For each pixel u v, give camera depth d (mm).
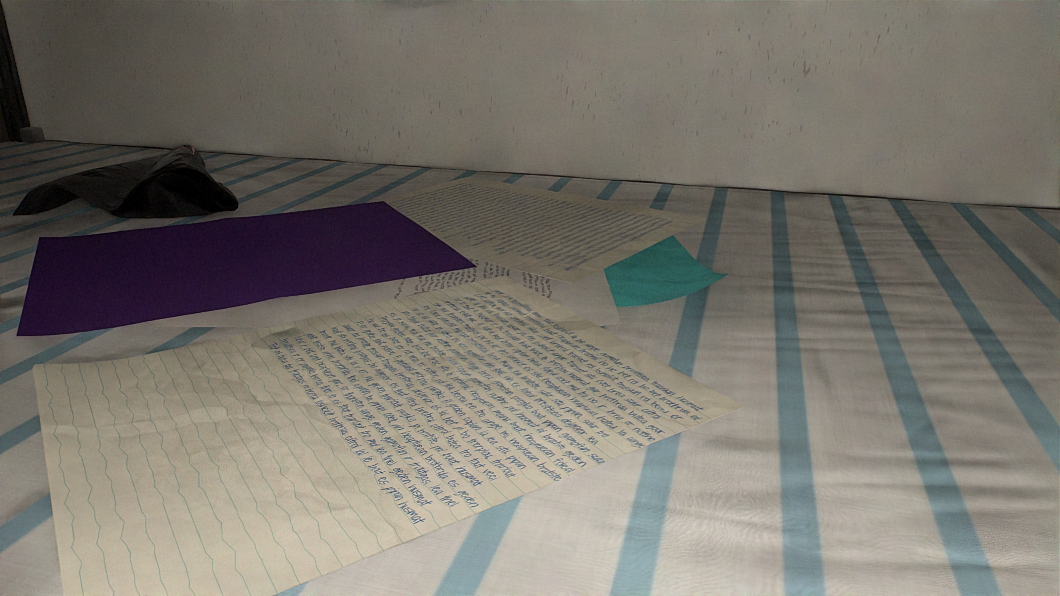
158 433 337
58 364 388
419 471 311
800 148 759
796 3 718
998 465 320
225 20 888
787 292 507
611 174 821
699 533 277
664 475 311
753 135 771
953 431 345
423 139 868
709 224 660
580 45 785
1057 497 300
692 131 781
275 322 453
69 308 470
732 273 542
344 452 324
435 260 559
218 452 323
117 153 938
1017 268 556
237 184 789
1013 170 714
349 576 255
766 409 362
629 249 588
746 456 324
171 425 344
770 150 771
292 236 615
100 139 993
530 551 267
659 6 754
